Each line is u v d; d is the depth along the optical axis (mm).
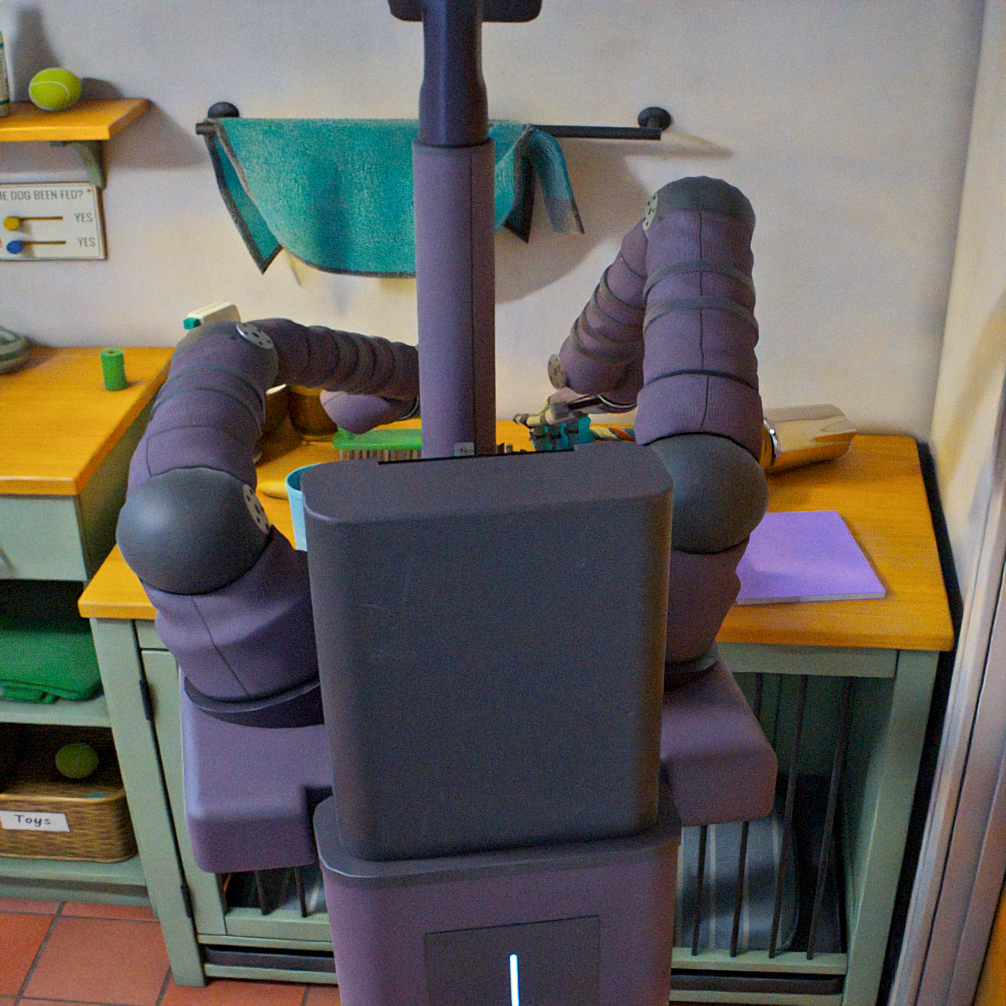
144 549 1331
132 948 2556
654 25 2132
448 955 1350
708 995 2470
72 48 2155
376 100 2206
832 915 2605
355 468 1165
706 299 1496
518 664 1205
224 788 1353
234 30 2142
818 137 2226
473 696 1215
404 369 1916
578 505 1132
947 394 2350
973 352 2131
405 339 2438
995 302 1976
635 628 1207
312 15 2128
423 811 1272
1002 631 1897
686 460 1408
